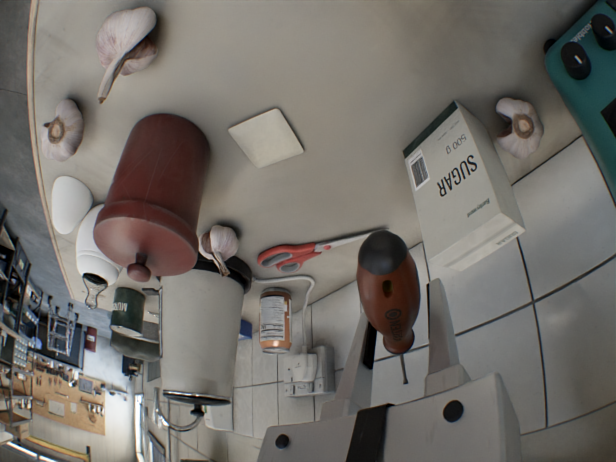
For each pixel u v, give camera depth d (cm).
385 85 25.1
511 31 18.1
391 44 21.5
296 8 18.9
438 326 12.1
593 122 13.5
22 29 61.8
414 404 8.3
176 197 23.9
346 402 12.2
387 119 28.6
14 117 100.2
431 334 12.0
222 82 24.2
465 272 40.6
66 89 20.5
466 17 18.1
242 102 26.4
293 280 60.3
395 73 24.0
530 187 33.4
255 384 85.7
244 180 35.7
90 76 20.3
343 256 52.6
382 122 28.9
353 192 38.3
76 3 13.6
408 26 19.8
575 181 27.1
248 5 18.3
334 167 34.5
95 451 441.6
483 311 36.6
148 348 153.7
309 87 25.4
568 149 28.2
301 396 64.5
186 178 25.4
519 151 24.0
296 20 19.8
